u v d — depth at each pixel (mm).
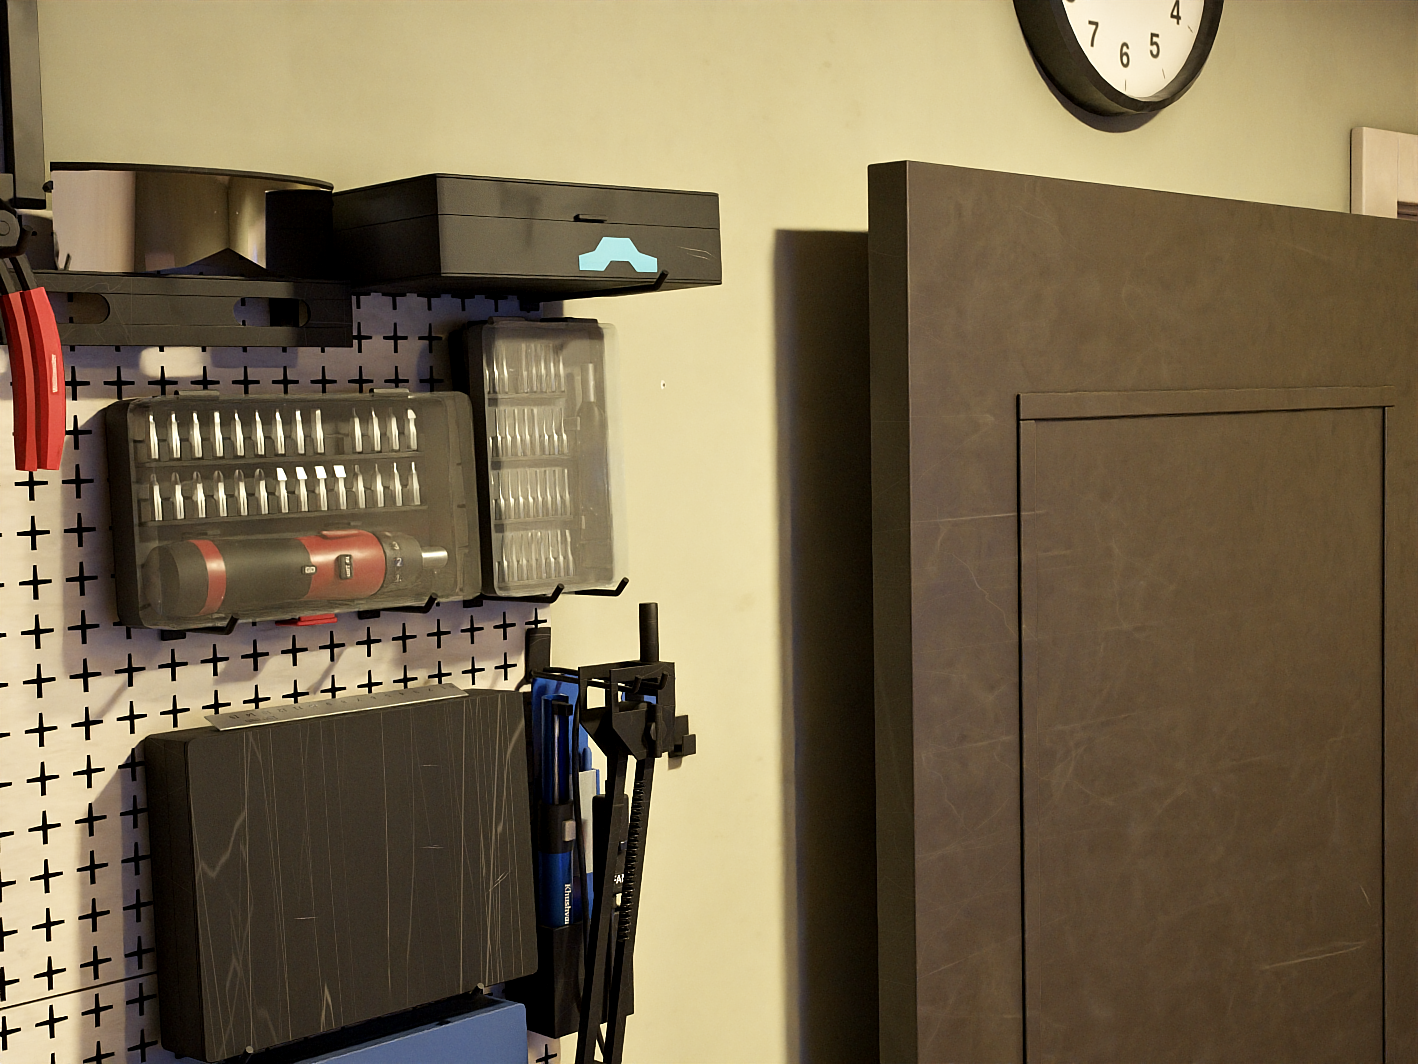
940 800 1426
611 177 1334
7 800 1032
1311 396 1819
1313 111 1966
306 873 1099
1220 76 1848
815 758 1494
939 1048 1433
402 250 1095
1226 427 1714
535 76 1286
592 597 1334
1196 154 1825
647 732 1208
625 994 1219
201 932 1054
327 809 1109
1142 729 1627
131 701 1101
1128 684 1609
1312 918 1860
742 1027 1448
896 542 1400
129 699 1078
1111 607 1587
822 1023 1509
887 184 1386
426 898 1154
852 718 1521
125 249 1020
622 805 1215
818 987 1504
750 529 1437
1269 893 1796
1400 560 1977
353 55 1189
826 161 1480
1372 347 1917
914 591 1396
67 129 1066
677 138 1374
